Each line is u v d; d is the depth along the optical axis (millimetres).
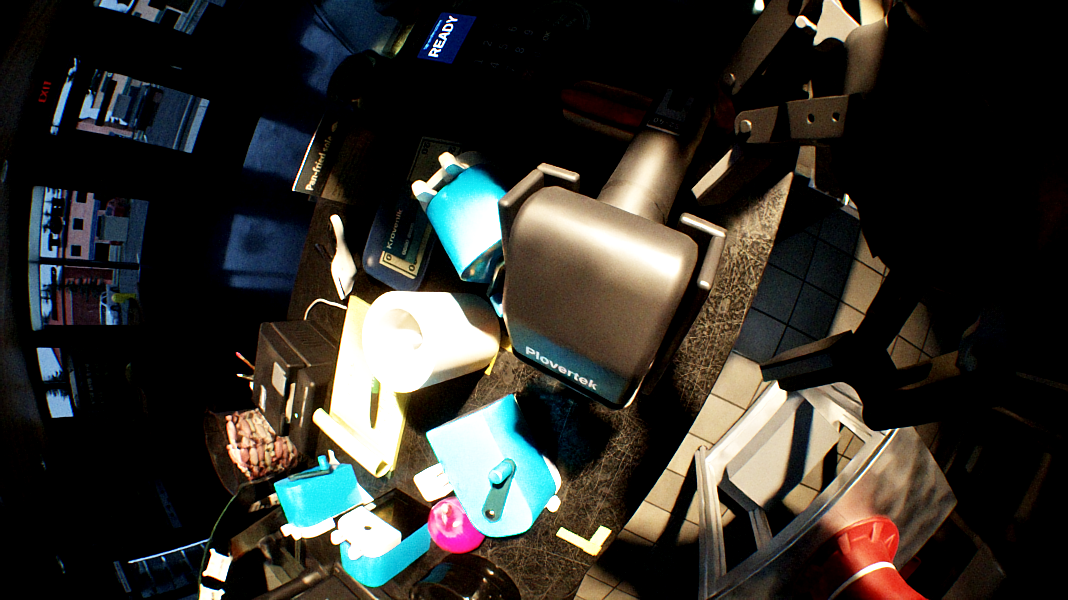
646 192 131
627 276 110
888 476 275
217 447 2798
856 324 835
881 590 153
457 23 292
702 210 271
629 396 147
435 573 316
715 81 219
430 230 377
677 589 1018
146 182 2489
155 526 2197
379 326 283
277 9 2724
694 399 269
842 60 59
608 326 122
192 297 2315
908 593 108
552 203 124
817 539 315
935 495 211
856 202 71
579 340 132
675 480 1077
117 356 2586
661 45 282
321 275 636
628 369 125
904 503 246
